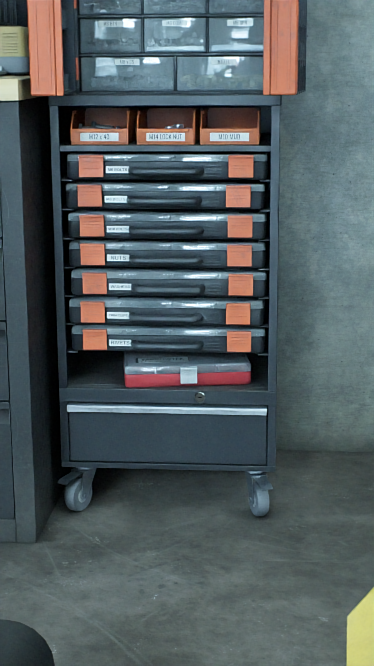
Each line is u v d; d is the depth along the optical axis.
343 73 2.637
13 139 2.132
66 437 2.438
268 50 2.062
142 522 2.426
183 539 2.340
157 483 2.647
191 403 2.395
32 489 2.298
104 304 2.362
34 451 2.295
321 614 2.023
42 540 2.339
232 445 2.411
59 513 2.477
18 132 2.129
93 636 1.951
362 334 2.780
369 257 2.733
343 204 2.708
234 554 2.268
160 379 2.406
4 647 1.243
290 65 2.061
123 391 2.401
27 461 2.284
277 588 2.123
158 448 2.426
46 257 2.387
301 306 2.775
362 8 2.599
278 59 2.062
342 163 2.686
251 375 2.497
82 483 2.466
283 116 2.671
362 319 2.771
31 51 2.093
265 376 2.489
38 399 2.327
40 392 2.345
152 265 2.347
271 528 2.392
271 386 2.375
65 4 2.257
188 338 2.378
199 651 1.900
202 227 2.312
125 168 2.299
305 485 2.630
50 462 2.458
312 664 1.858
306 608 2.046
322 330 2.785
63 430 2.435
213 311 2.353
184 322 2.329
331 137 2.673
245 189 2.287
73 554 2.273
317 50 2.629
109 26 2.272
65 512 2.482
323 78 2.643
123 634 1.957
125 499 2.553
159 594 2.102
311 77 2.645
